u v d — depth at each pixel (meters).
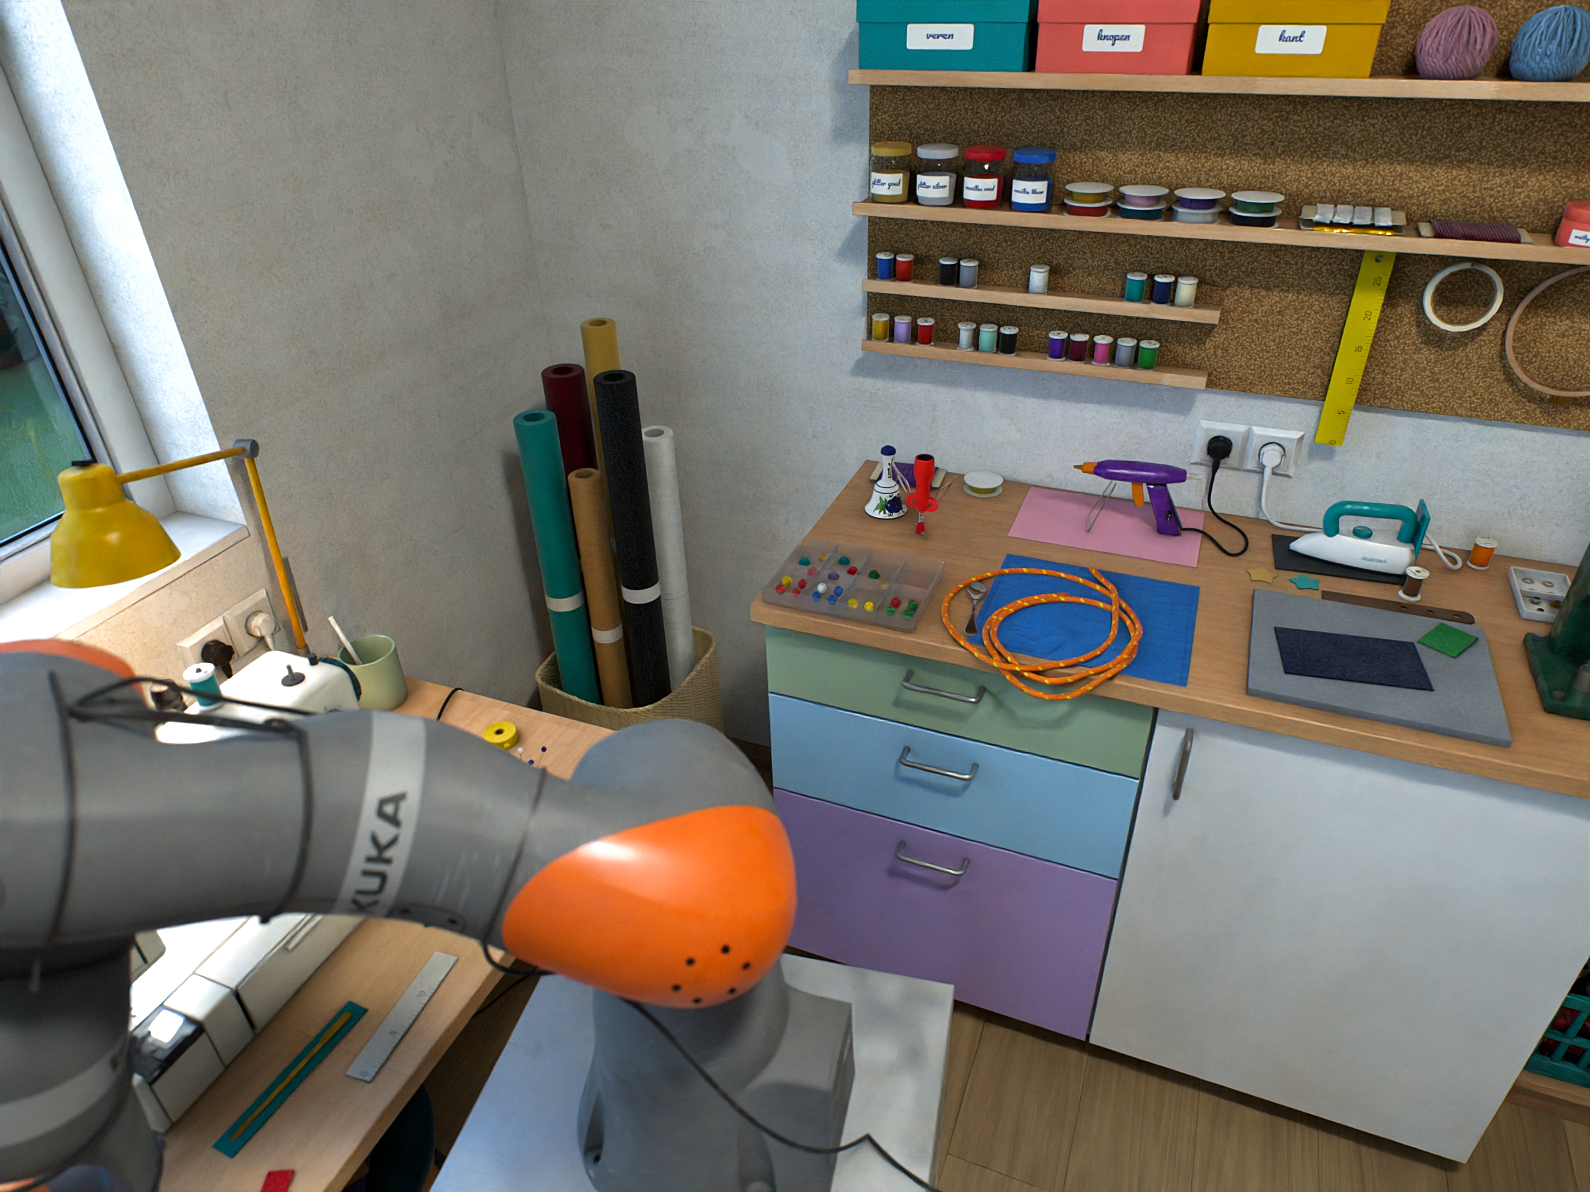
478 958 1.197
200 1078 1.053
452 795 0.666
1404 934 1.454
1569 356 1.463
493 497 2.072
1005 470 1.902
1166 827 1.517
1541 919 1.360
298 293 1.544
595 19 1.762
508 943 0.690
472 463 1.992
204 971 1.089
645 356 2.074
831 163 1.735
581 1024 1.080
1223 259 1.568
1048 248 1.657
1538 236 1.391
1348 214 1.410
